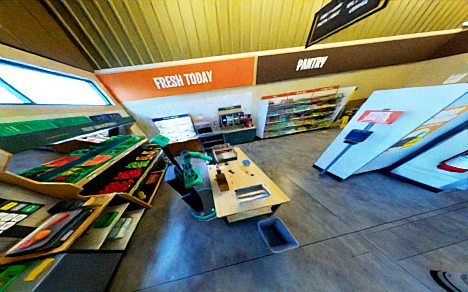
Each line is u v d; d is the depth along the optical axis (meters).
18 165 0.951
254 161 2.615
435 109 0.868
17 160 0.946
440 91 0.830
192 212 1.388
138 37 1.974
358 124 1.321
